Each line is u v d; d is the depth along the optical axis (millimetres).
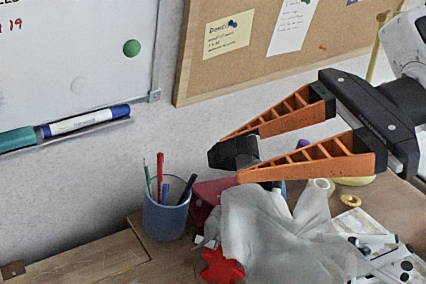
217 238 660
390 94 417
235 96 764
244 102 785
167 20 602
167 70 660
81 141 679
